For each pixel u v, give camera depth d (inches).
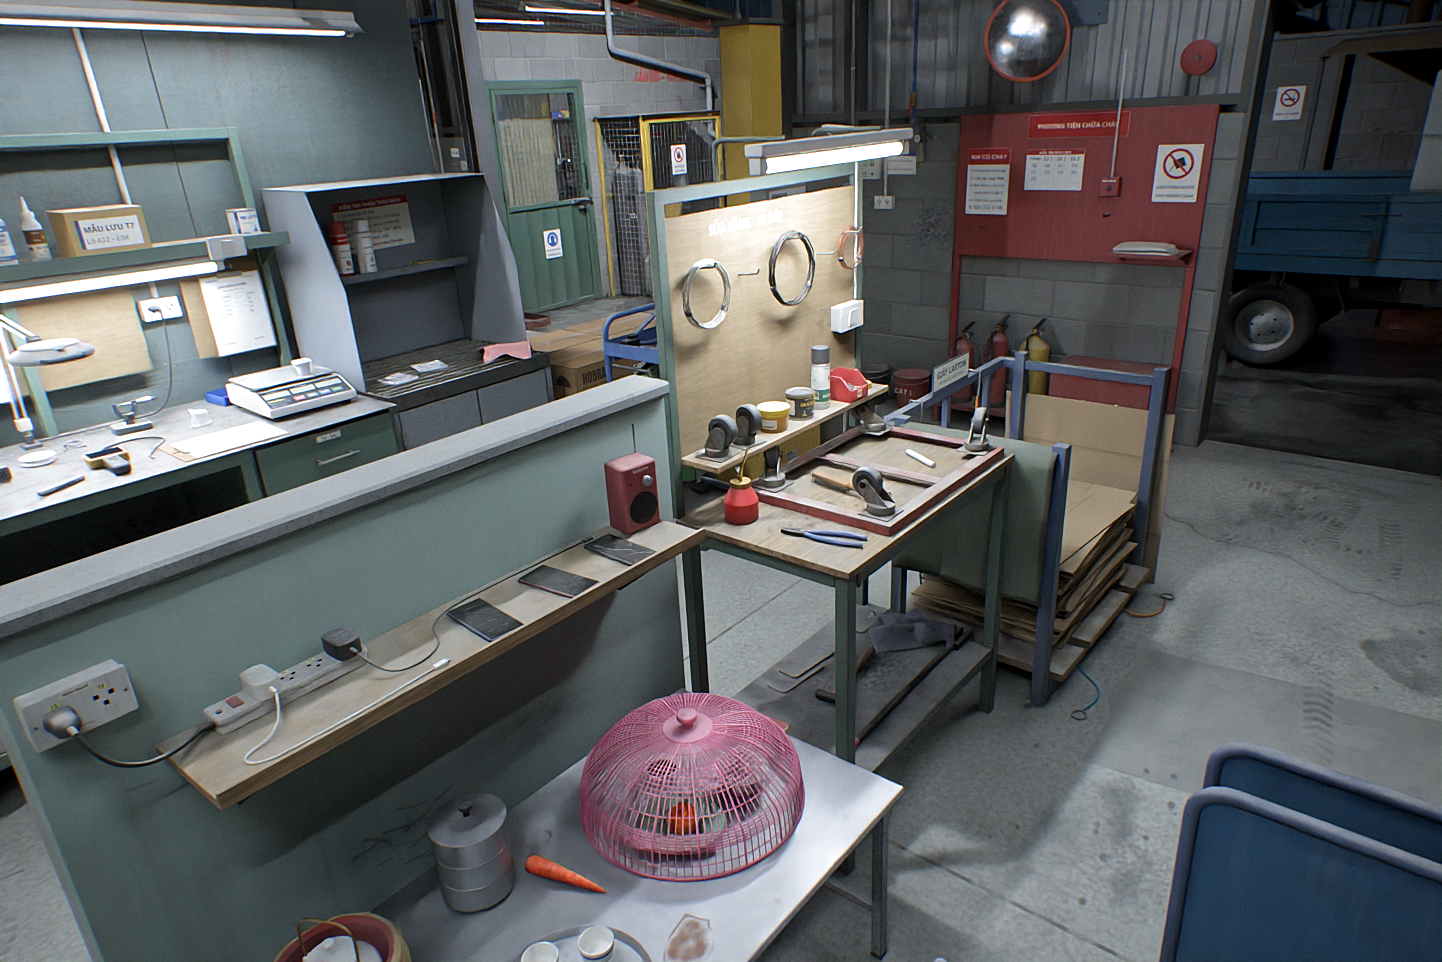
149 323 131.91
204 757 52.78
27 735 48.97
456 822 65.68
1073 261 195.80
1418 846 49.95
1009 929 85.09
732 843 71.54
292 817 62.06
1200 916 54.09
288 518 56.96
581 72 347.53
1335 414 207.91
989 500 109.08
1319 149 340.76
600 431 76.60
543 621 64.69
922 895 89.04
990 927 85.37
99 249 118.00
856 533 84.41
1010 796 100.86
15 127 116.45
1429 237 210.94
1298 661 121.71
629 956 62.49
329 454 125.84
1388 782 100.61
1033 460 103.86
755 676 123.99
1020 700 116.50
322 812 63.75
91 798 52.20
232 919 60.31
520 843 72.66
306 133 143.07
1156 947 82.77
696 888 67.65
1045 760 105.97
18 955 88.37
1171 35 176.97
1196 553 150.43
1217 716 111.95
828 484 95.66
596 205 366.23
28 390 121.50
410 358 158.84
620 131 368.05
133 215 120.12
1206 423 195.70
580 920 65.53
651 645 87.64
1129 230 187.00
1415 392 219.08
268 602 57.62
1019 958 82.26
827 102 224.98
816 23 220.79
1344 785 50.94
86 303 124.37
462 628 64.51
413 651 62.05
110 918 54.42
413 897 68.25
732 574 151.14
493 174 310.89
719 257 87.26
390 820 68.32
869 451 105.20
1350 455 185.53
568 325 333.52
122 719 52.54
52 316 121.83
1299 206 223.98
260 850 60.78
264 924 62.17
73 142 119.23
